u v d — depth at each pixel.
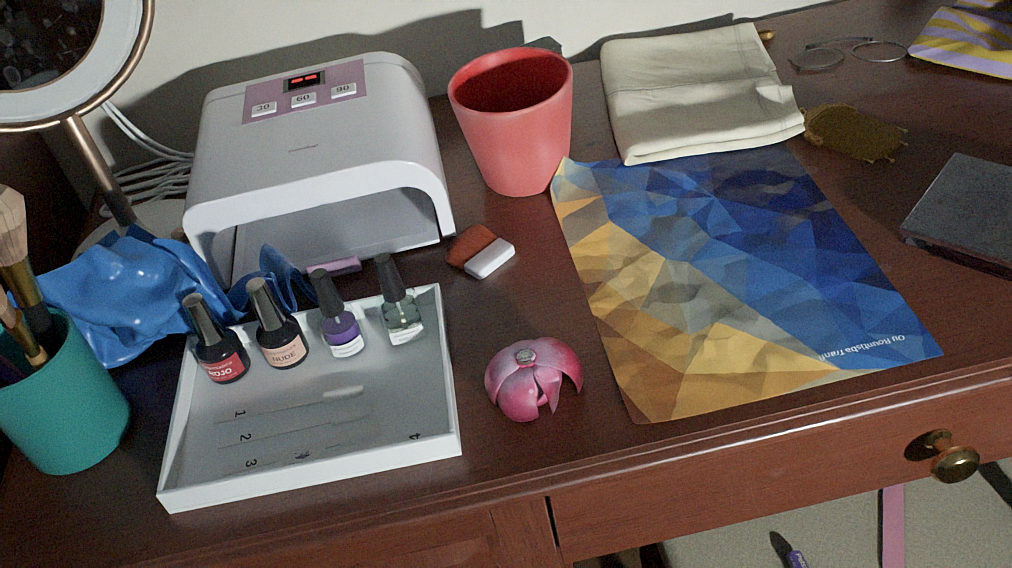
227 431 0.615
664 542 0.843
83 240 0.832
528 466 0.555
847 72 0.819
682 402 0.570
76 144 0.694
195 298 0.609
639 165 0.766
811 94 0.802
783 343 0.592
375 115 0.724
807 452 0.597
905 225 0.634
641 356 0.605
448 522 0.585
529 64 0.763
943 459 0.584
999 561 0.769
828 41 0.858
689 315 0.625
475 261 0.696
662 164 0.761
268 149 0.713
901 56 0.823
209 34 0.848
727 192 0.719
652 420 0.560
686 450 0.549
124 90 0.872
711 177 0.737
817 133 0.742
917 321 0.586
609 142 0.800
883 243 0.646
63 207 0.899
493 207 0.758
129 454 0.620
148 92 0.878
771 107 0.782
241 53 0.866
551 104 0.692
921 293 0.604
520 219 0.740
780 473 0.609
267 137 0.728
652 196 0.731
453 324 0.661
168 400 0.653
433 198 0.703
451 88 0.730
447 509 0.548
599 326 0.633
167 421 0.637
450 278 0.700
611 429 0.565
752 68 0.834
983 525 0.796
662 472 0.585
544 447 0.564
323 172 0.675
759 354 0.589
